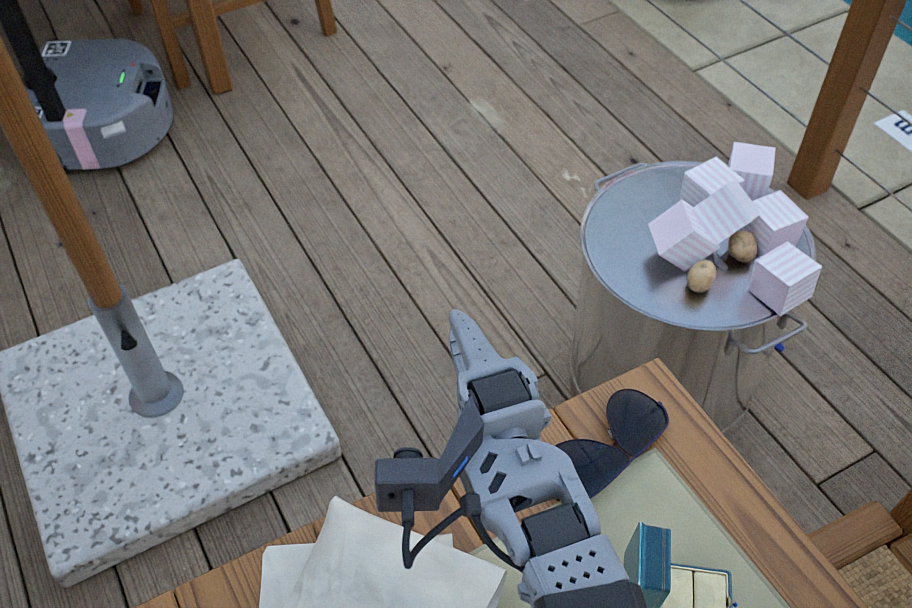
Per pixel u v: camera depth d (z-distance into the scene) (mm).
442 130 2276
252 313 1829
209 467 1607
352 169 2191
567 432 854
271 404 1689
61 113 2075
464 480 548
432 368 1812
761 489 812
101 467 1612
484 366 566
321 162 2209
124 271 1995
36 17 2633
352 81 2411
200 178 2182
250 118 2321
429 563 732
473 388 555
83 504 1566
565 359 1820
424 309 1909
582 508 520
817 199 2094
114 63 2217
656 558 684
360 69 2443
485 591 716
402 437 1713
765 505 802
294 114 2328
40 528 1541
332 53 2492
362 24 2577
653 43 2491
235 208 2114
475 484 528
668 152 2207
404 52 2488
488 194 2126
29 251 2039
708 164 1482
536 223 2063
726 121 2276
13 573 1557
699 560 768
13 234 2074
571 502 529
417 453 522
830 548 1085
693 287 1379
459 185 2148
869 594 1052
